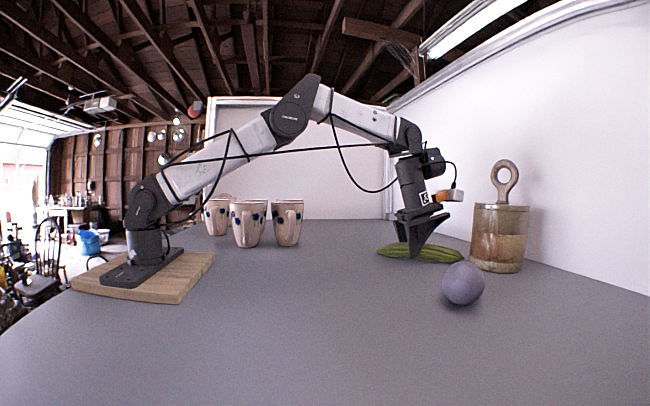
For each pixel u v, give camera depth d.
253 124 0.349
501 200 0.402
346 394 0.143
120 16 1.464
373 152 1.164
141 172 4.415
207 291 0.306
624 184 0.189
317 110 0.383
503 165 0.395
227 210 0.688
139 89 3.527
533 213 0.425
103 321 0.178
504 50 0.432
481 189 0.595
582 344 0.122
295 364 0.176
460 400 0.121
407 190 0.473
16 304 0.359
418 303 0.288
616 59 0.124
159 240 0.333
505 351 0.163
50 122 2.414
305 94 0.358
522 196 0.457
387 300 0.302
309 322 0.248
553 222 0.370
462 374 0.149
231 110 1.011
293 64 2.787
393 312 0.268
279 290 0.331
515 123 0.460
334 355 0.190
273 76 3.912
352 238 0.709
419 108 0.893
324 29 2.029
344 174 1.143
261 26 2.840
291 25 1.951
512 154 0.481
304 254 0.528
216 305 0.269
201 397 0.124
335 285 0.356
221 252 0.511
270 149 0.383
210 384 0.140
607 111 0.204
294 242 0.598
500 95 0.493
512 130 0.473
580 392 0.066
